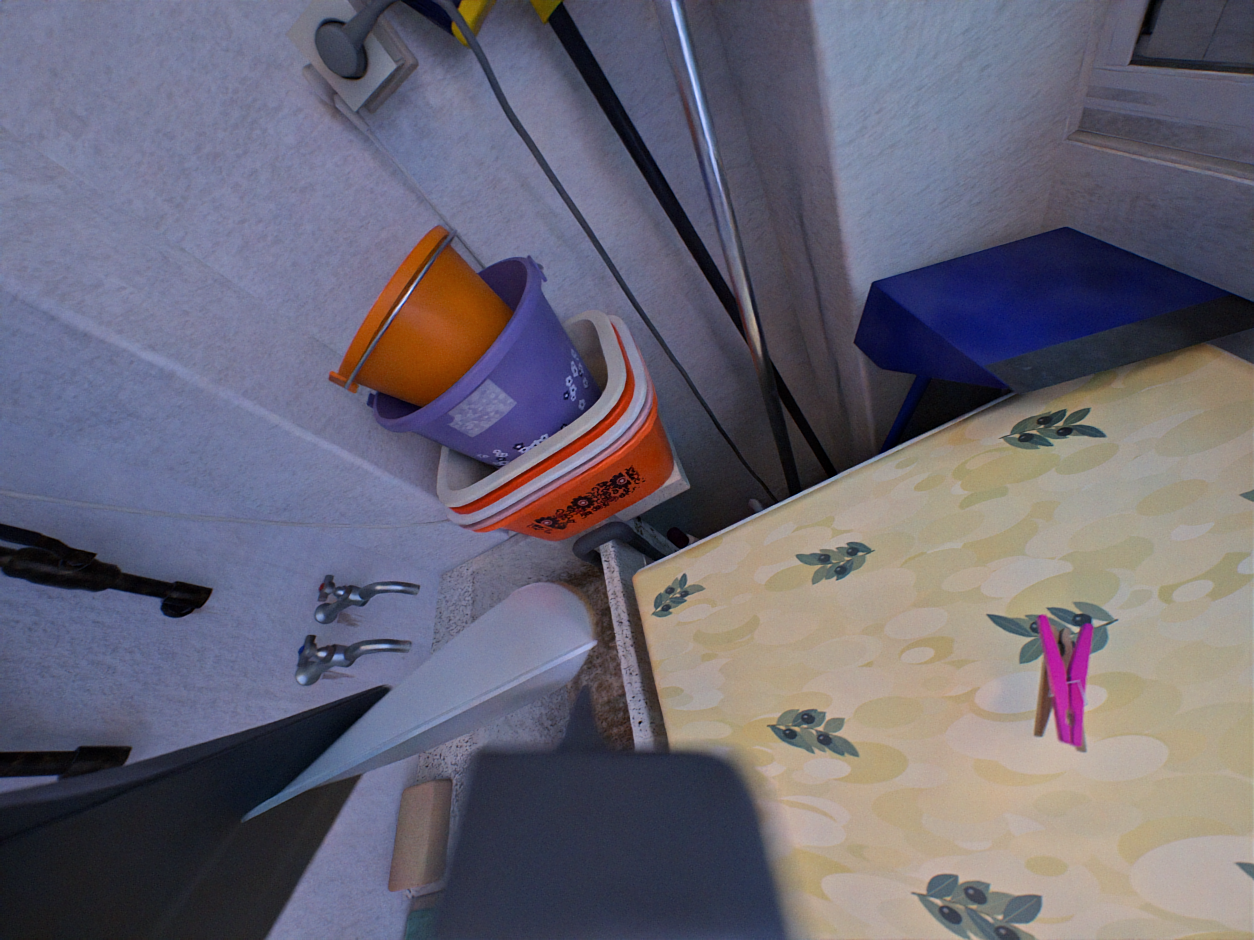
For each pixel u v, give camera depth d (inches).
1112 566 12.61
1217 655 10.82
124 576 17.84
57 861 2.21
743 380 35.64
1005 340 15.19
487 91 19.03
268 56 16.94
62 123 17.15
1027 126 16.56
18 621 15.97
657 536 34.94
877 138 15.75
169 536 20.98
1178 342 13.77
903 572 15.31
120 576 17.73
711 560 19.52
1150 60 14.31
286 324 24.20
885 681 14.01
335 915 19.51
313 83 16.34
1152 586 11.99
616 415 20.51
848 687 14.44
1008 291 16.84
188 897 2.85
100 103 16.96
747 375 35.30
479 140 20.25
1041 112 16.28
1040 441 15.16
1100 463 13.98
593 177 22.37
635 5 18.00
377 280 23.93
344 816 21.56
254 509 24.94
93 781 2.56
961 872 11.19
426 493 27.35
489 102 19.32
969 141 16.52
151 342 17.68
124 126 17.55
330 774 3.32
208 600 21.07
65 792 2.35
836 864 12.46
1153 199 15.42
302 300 23.89
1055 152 17.57
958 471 16.05
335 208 21.06
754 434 41.36
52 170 17.64
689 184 23.58
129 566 19.25
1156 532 12.50
